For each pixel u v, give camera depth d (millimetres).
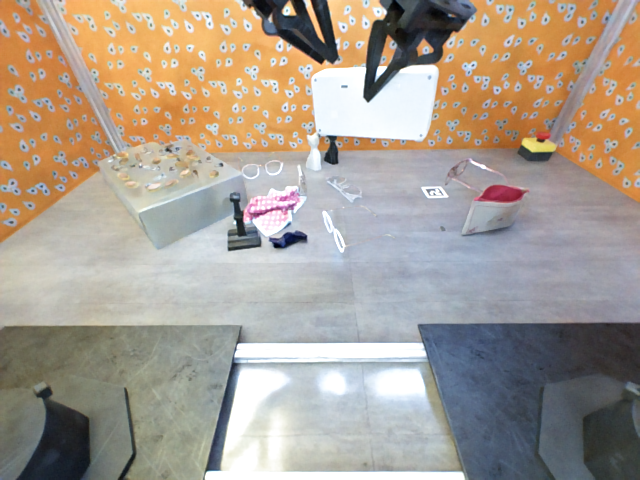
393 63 274
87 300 505
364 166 907
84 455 290
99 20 768
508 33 783
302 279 535
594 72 821
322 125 382
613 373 365
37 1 720
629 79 738
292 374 397
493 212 580
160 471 295
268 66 838
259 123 948
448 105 907
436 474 294
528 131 961
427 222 668
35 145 714
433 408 360
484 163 909
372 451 327
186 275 548
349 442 334
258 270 555
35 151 714
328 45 281
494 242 608
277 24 250
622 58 755
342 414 357
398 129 344
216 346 403
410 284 521
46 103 744
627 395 272
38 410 268
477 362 379
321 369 401
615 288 505
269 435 341
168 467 297
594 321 454
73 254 601
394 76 298
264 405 366
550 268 546
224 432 344
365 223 669
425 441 333
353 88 335
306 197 752
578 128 885
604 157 805
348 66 837
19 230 671
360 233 640
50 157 753
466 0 297
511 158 934
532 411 332
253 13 756
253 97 894
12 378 373
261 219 676
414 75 301
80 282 539
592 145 840
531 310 472
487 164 903
